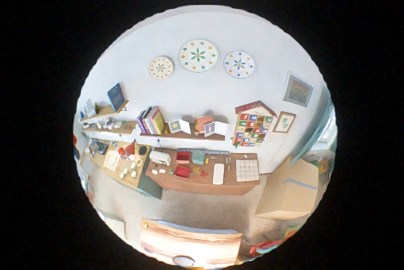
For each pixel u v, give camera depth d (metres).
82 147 1.649
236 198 1.863
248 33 0.449
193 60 0.694
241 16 0.313
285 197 0.967
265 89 0.804
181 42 0.572
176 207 1.773
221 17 0.364
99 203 1.335
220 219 1.605
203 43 0.569
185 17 0.370
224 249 0.731
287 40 0.342
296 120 0.972
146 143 1.610
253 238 1.196
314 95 0.637
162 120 1.128
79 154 1.387
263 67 0.655
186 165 1.438
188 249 0.742
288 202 0.905
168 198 1.887
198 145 1.500
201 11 0.307
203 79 0.824
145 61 0.676
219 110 1.049
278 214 1.034
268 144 1.330
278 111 0.946
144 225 0.871
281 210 0.862
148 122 0.997
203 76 0.803
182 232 0.932
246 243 1.141
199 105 1.027
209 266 0.468
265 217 1.462
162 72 0.773
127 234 1.046
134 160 1.429
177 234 0.905
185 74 0.796
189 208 1.770
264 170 1.976
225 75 0.777
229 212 1.687
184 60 0.689
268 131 1.176
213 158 1.486
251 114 0.952
